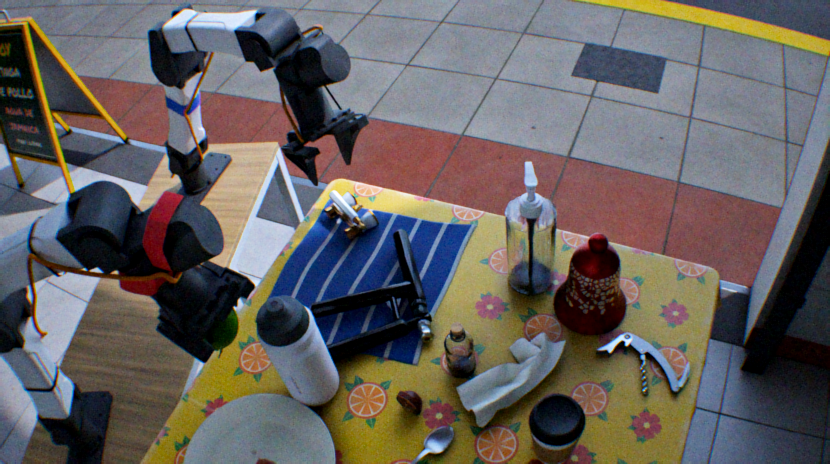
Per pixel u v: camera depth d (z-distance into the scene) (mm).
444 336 943
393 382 902
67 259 613
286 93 956
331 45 896
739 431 1504
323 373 839
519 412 847
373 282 1023
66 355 1114
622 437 800
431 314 969
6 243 628
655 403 825
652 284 955
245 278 739
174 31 977
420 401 848
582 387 858
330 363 857
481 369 899
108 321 1160
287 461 829
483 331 940
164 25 982
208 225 661
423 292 975
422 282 1012
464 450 820
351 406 883
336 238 1095
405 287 977
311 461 825
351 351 921
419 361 920
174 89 1091
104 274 634
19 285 644
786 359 1614
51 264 607
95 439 959
